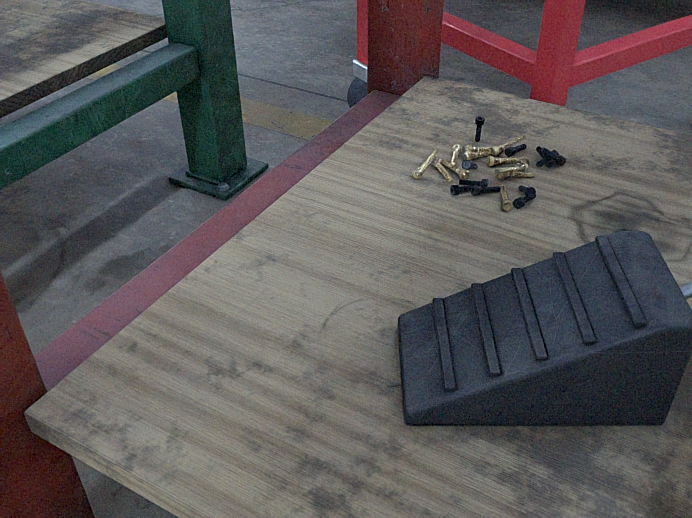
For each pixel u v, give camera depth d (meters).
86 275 0.847
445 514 0.351
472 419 0.387
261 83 1.264
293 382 0.419
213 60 0.890
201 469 0.372
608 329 0.360
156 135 1.117
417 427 0.392
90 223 0.931
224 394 0.412
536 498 0.357
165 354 0.438
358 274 0.497
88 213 0.949
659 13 1.521
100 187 1.000
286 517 0.350
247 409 0.404
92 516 0.491
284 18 1.519
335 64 1.326
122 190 0.993
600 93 1.219
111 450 0.382
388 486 0.363
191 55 0.868
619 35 1.425
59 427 0.395
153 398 0.411
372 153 0.628
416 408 0.385
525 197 0.561
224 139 0.958
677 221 0.543
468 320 0.413
